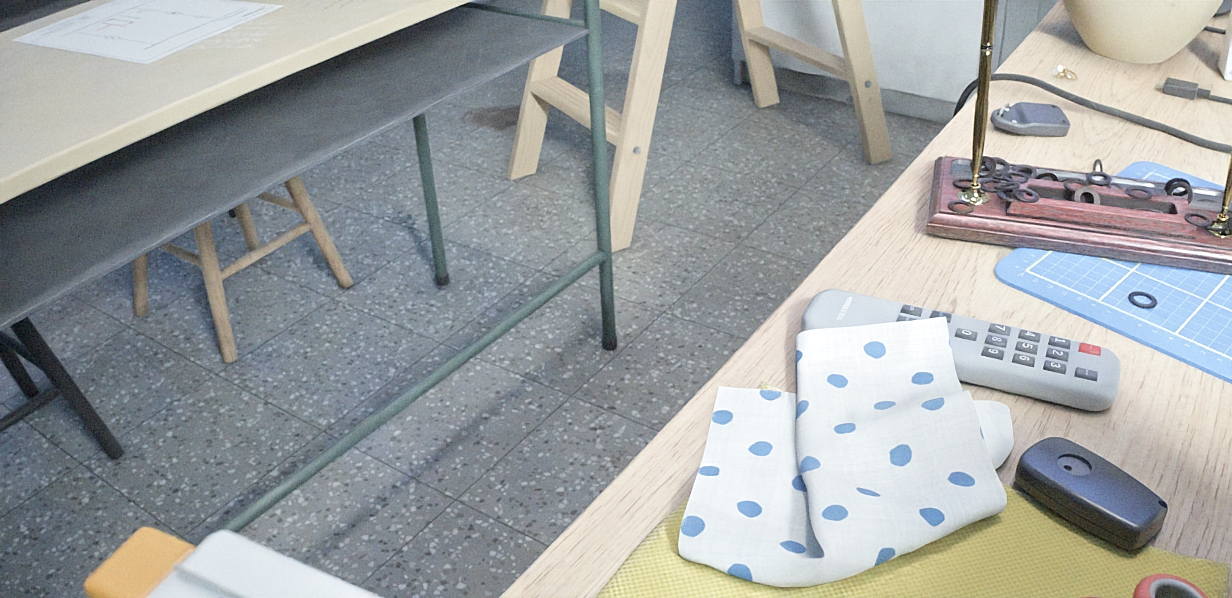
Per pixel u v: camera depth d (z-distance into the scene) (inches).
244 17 46.94
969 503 17.24
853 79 90.58
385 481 62.51
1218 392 20.11
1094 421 19.68
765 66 106.19
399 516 59.86
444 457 64.15
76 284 37.86
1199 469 18.25
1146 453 18.77
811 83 110.45
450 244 87.20
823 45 105.44
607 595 16.81
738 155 99.02
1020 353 20.66
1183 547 16.67
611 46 128.07
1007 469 18.73
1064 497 17.20
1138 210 24.54
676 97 112.45
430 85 53.27
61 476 63.99
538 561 17.58
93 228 41.78
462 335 75.53
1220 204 25.67
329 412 68.58
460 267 83.85
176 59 42.42
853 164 96.17
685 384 69.13
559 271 82.46
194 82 39.68
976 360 20.61
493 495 61.02
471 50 57.67
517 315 62.65
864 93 91.69
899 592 16.42
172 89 39.19
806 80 110.64
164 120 37.70
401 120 49.64
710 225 87.52
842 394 20.36
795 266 81.15
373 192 96.58
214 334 77.41
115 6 51.05
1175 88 33.44
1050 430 19.56
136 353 75.75
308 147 47.39
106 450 64.84
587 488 61.11
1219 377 20.48
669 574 17.12
